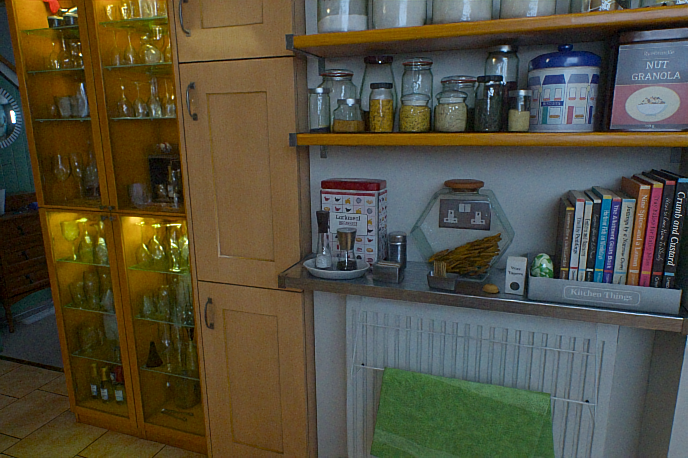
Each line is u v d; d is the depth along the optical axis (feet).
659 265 3.394
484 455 4.065
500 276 4.254
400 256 4.448
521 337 4.146
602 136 3.339
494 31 3.427
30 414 7.675
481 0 3.529
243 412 5.596
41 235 11.176
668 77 3.239
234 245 5.127
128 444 6.922
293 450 5.437
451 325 4.339
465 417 4.064
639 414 4.355
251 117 4.727
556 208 4.212
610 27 3.261
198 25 4.677
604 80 3.879
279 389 5.344
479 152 4.328
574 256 3.695
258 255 5.052
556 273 3.996
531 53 4.014
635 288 3.422
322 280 4.213
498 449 4.019
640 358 4.247
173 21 4.753
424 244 4.690
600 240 3.578
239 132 4.808
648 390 4.240
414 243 4.722
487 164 4.327
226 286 5.253
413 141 3.790
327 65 4.627
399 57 4.383
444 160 4.448
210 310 5.401
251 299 5.177
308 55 4.352
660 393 3.928
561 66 3.411
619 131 3.422
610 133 3.328
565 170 4.121
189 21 4.701
